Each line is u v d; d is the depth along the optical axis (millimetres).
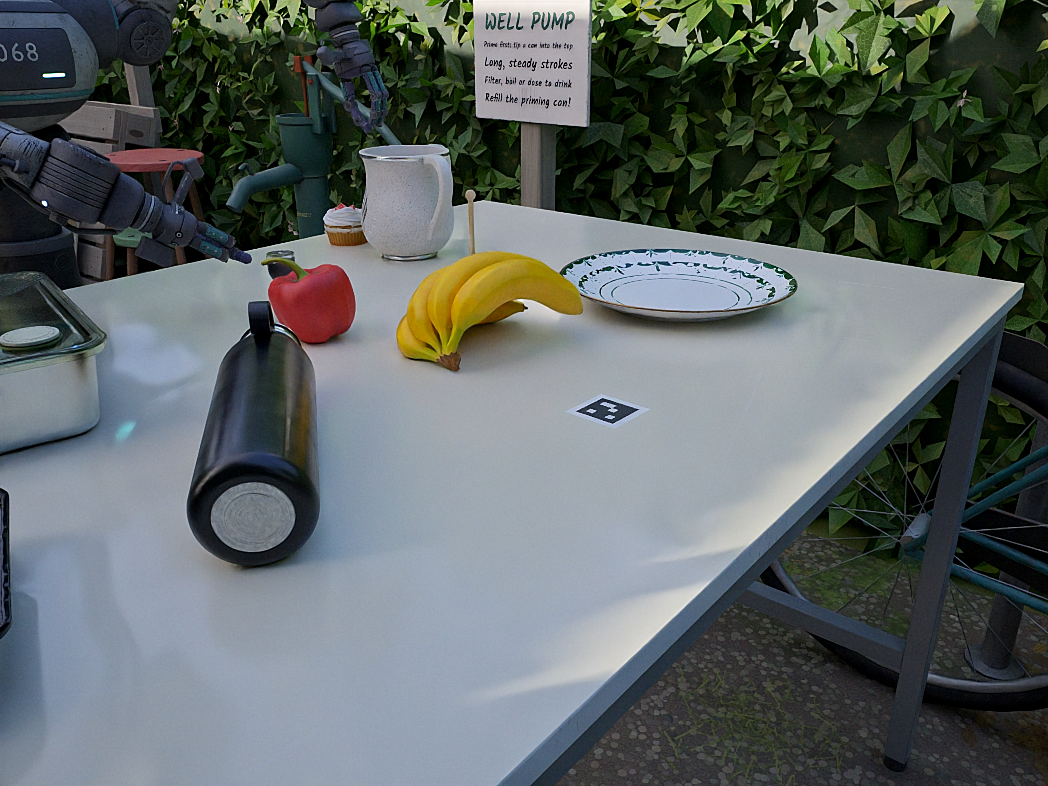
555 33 1878
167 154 2833
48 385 641
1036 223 1598
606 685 424
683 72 1903
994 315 970
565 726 400
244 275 1108
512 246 1254
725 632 1667
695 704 1490
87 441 665
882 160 1741
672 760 1377
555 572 506
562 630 458
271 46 2858
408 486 601
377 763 375
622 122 2094
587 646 446
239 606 477
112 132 2915
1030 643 1638
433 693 415
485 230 1352
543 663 434
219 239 893
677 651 511
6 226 1128
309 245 1259
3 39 994
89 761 376
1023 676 1555
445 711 404
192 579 500
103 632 456
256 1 2793
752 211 1851
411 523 556
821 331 906
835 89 1746
